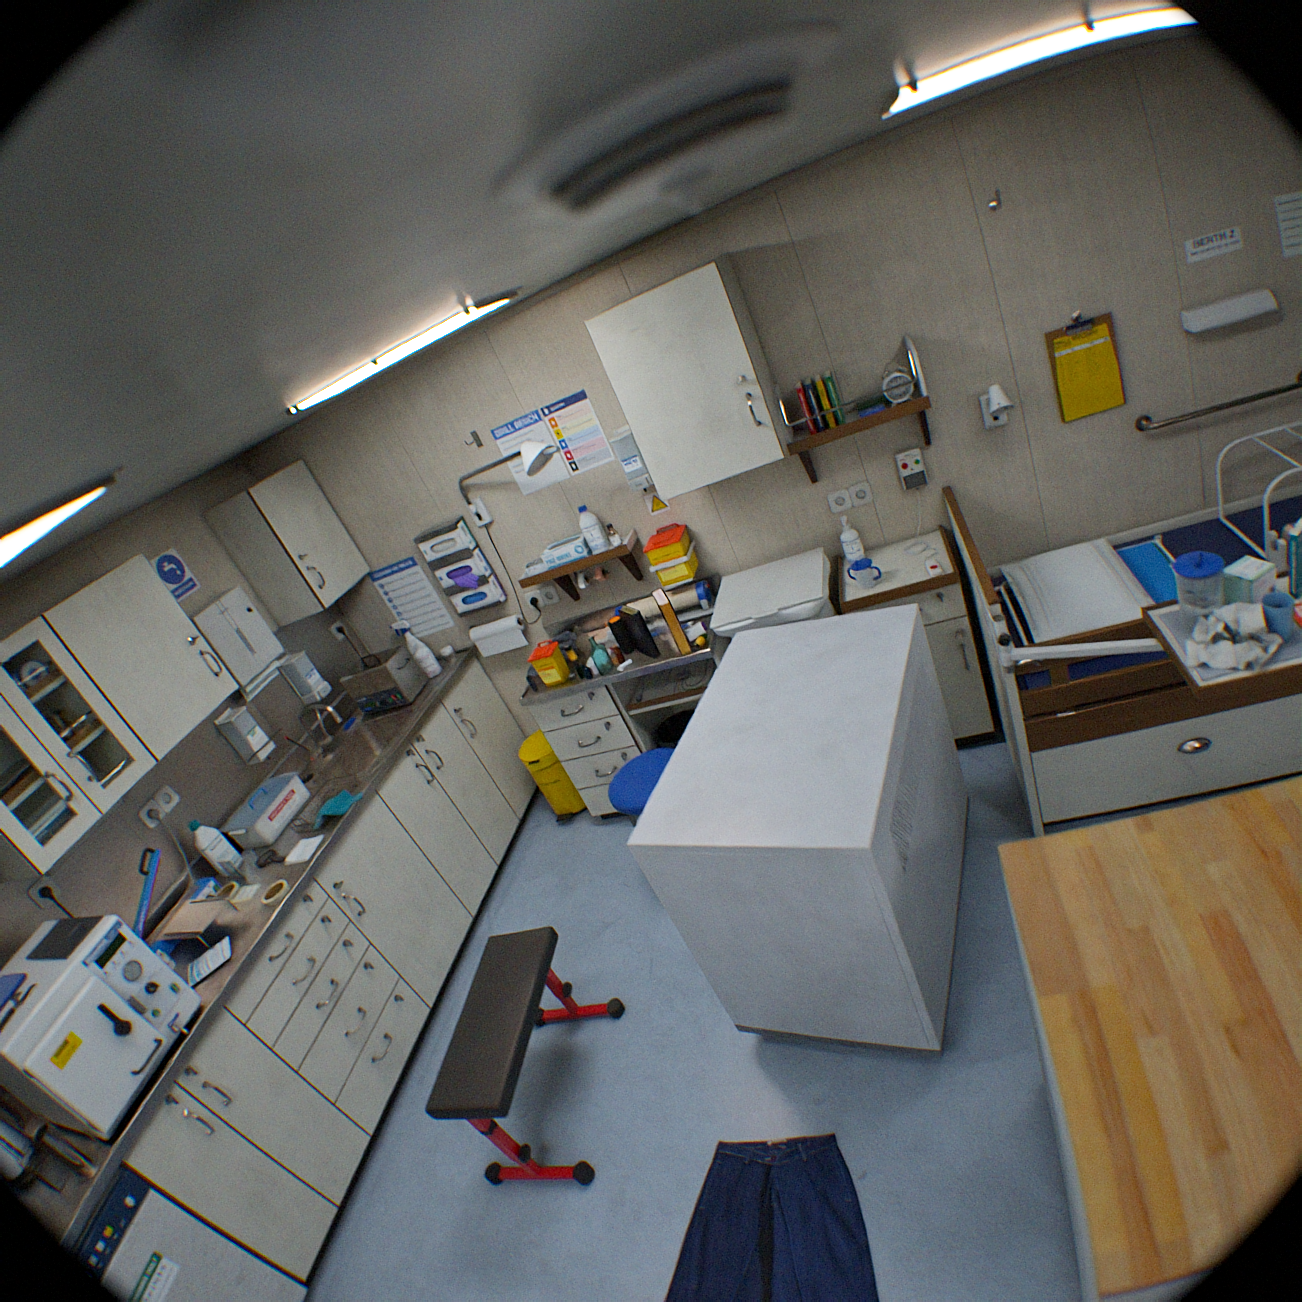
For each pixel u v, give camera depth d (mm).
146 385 660
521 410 2913
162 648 2409
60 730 2097
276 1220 1948
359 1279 1990
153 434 1017
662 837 1770
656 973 2603
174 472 2021
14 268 261
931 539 2775
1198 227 2076
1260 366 2243
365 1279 1984
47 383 454
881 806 1584
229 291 506
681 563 2953
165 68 140
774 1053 2155
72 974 1670
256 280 518
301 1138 2120
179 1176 1740
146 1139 1697
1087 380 2402
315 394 2014
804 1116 1951
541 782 3550
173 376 694
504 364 2825
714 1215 1803
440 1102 1922
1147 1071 909
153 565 2760
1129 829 1244
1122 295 2246
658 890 1874
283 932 2288
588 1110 2238
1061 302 2305
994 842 2460
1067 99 1981
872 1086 1943
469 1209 2085
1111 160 2042
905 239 2313
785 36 499
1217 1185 744
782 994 1939
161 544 2816
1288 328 2153
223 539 3076
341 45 131
